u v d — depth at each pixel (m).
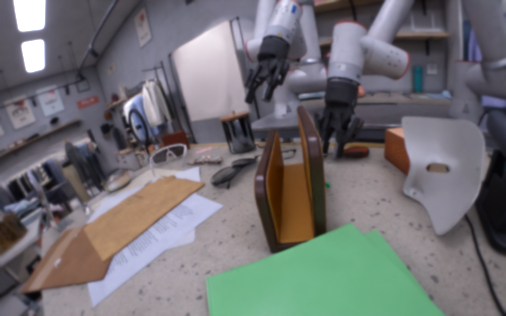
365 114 0.708
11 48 1.232
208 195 0.409
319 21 1.351
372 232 0.201
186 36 2.017
